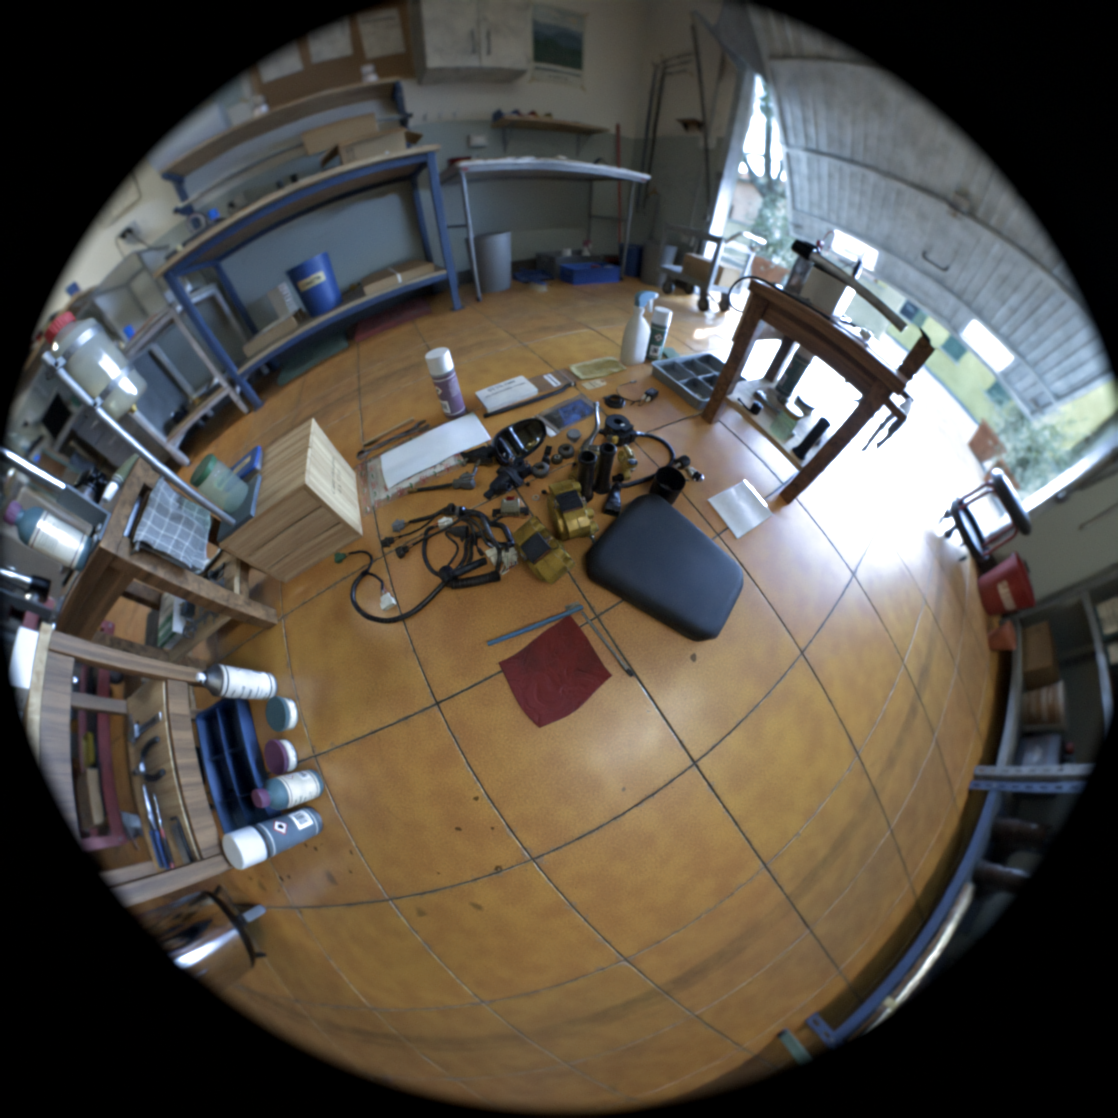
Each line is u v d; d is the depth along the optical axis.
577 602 0.512
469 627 0.496
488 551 0.541
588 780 0.380
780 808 0.323
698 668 0.468
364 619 0.490
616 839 0.327
